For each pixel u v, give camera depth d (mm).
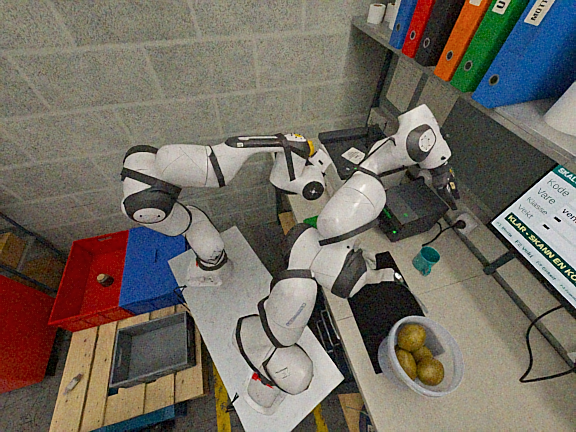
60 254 1795
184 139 1431
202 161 582
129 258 1651
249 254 1237
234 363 940
